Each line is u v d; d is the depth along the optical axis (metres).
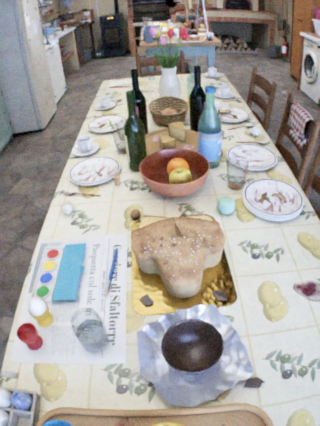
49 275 0.809
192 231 0.786
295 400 0.523
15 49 2.711
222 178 1.107
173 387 0.574
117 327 0.694
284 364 0.590
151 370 0.605
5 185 2.599
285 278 0.762
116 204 1.035
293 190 0.986
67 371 0.614
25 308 0.741
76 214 1.010
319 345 0.609
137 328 0.691
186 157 1.119
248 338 0.649
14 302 1.664
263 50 6.001
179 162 1.054
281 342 0.631
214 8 5.270
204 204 1.005
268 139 1.314
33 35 2.861
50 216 1.013
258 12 5.231
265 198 0.967
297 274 0.767
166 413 0.502
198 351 0.630
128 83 2.011
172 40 3.095
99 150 1.325
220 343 0.593
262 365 0.596
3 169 2.822
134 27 5.824
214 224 0.832
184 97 1.748
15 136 3.387
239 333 0.661
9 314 1.603
